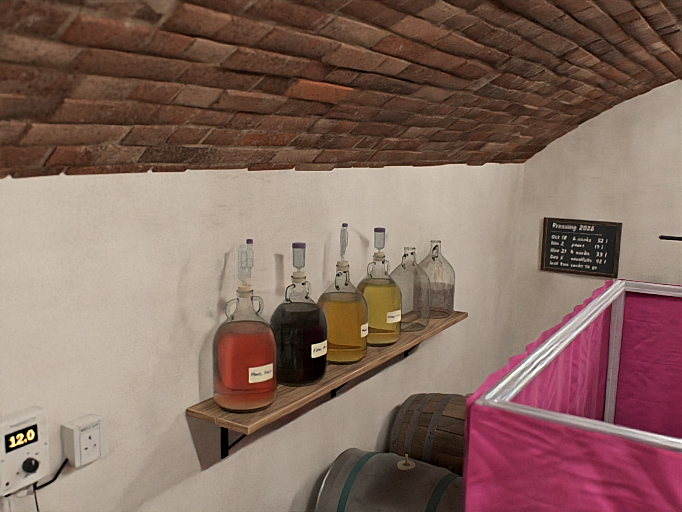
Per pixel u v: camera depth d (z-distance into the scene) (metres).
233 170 1.852
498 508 1.153
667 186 3.671
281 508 2.225
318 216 2.232
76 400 1.491
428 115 2.310
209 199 1.784
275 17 1.256
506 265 3.976
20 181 1.325
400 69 1.780
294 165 2.064
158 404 1.704
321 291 2.295
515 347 4.252
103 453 1.510
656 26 2.258
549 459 1.080
